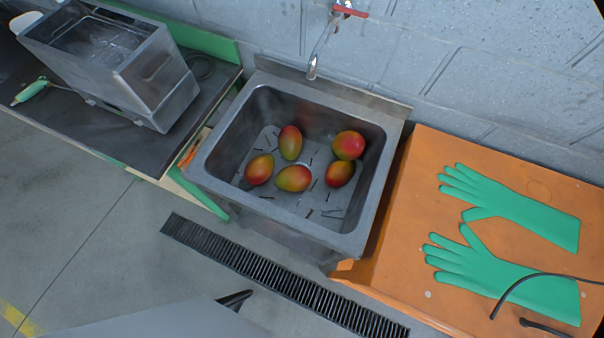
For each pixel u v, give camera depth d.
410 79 0.689
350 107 0.830
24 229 1.507
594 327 0.524
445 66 0.616
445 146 0.727
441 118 0.759
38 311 1.317
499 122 0.683
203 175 0.719
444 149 0.723
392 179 0.793
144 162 0.739
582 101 0.546
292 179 0.875
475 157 0.712
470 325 0.531
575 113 0.575
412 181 0.678
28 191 1.614
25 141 1.782
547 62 0.516
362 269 0.699
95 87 0.652
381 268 0.580
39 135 1.805
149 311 0.412
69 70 0.622
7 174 1.667
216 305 0.648
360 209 0.702
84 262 1.426
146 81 0.603
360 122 0.829
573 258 0.592
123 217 1.543
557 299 0.548
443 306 0.546
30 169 1.684
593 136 0.601
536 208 0.641
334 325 1.300
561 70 0.517
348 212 0.882
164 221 1.536
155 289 1.367
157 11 0.895
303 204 0.931
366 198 0.693
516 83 0.575
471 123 0.726
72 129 0.790
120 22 0.673
